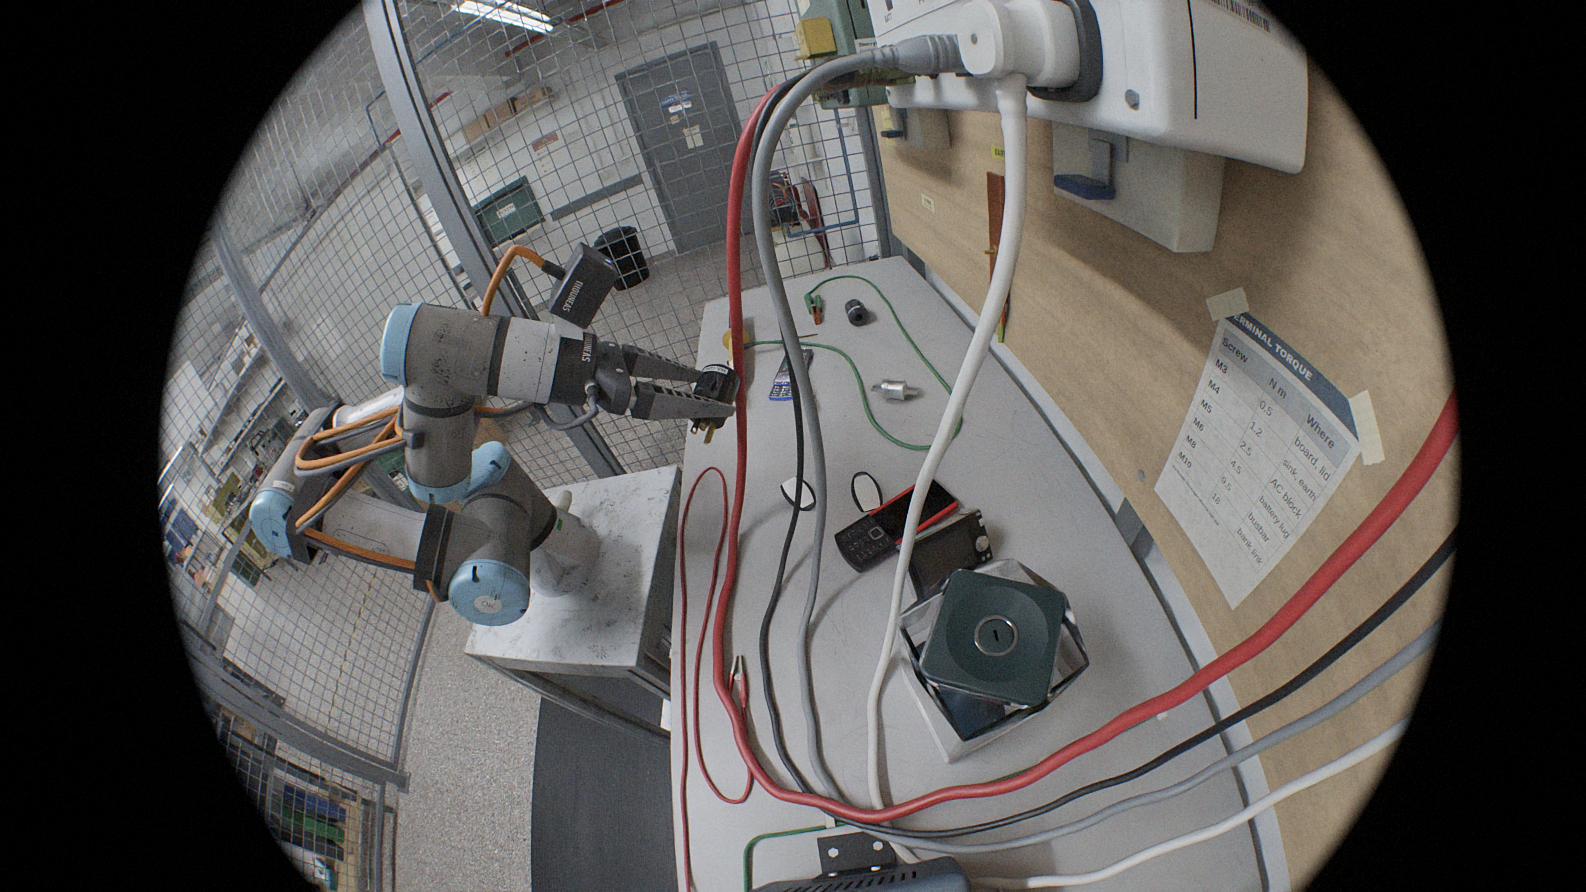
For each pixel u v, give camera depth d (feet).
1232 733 0.865
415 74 1.616
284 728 1.777
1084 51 0.261
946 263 2.275
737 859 0.900
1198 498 0.845
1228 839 0.537
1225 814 0.596
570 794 3.178
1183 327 0.775
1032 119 1.004
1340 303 0.324
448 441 0.878
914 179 2.262
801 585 1.497
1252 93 0.190
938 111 1.509
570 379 0.964
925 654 0.752
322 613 5.672
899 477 1.734
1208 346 0.709
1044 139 1.003
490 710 3.917
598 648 1.546
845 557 1.497
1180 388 0.846
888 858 0.839
